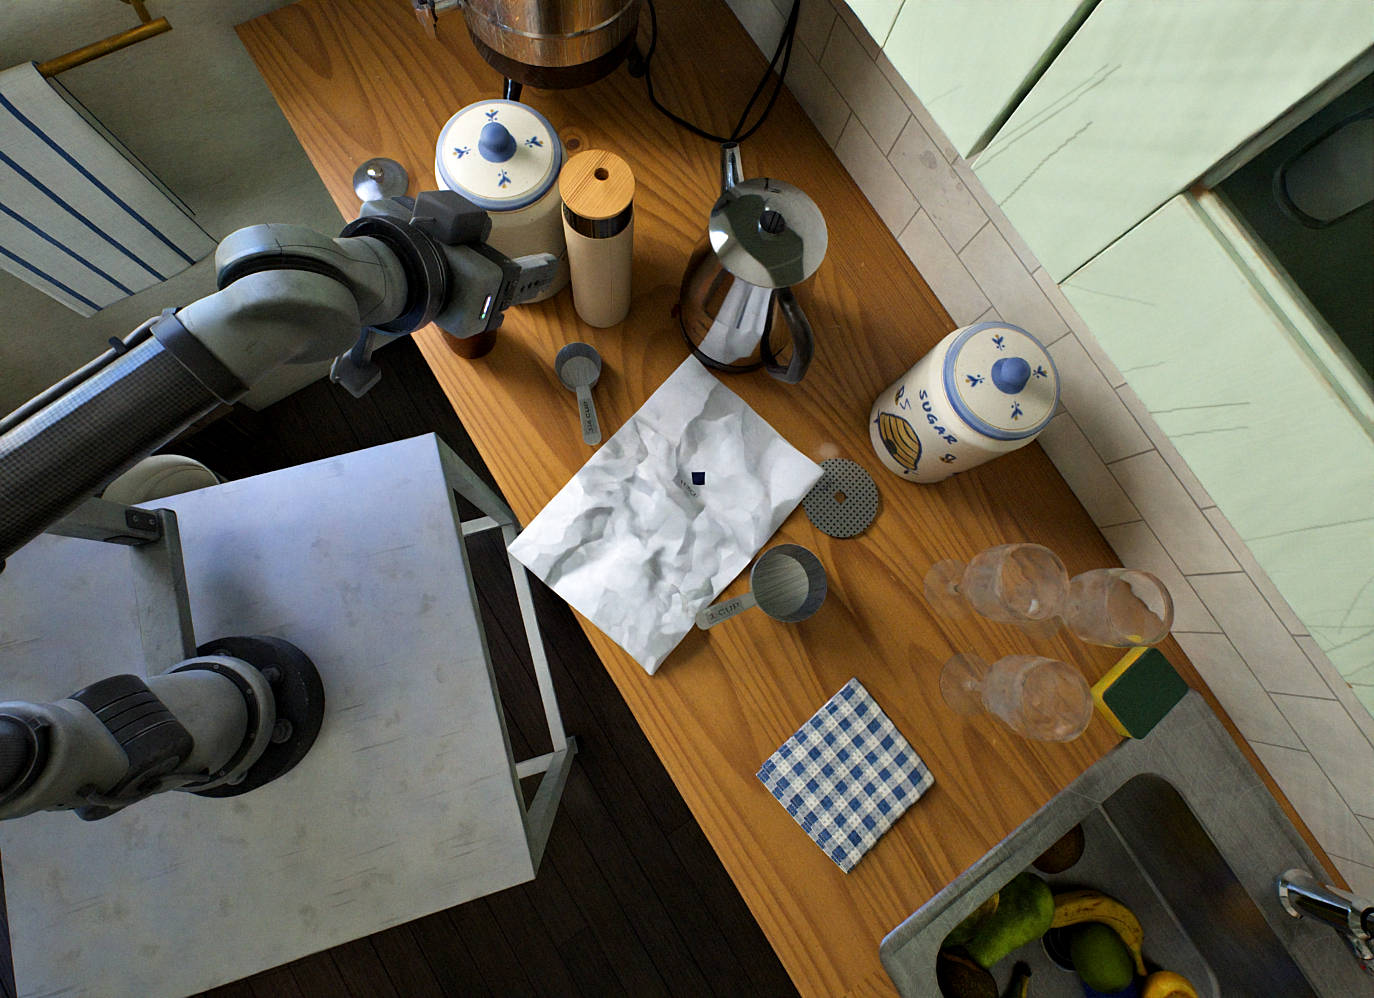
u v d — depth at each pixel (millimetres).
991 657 789
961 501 824
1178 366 273
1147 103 232
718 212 632
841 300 863
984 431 637
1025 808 757
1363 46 178
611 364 814
